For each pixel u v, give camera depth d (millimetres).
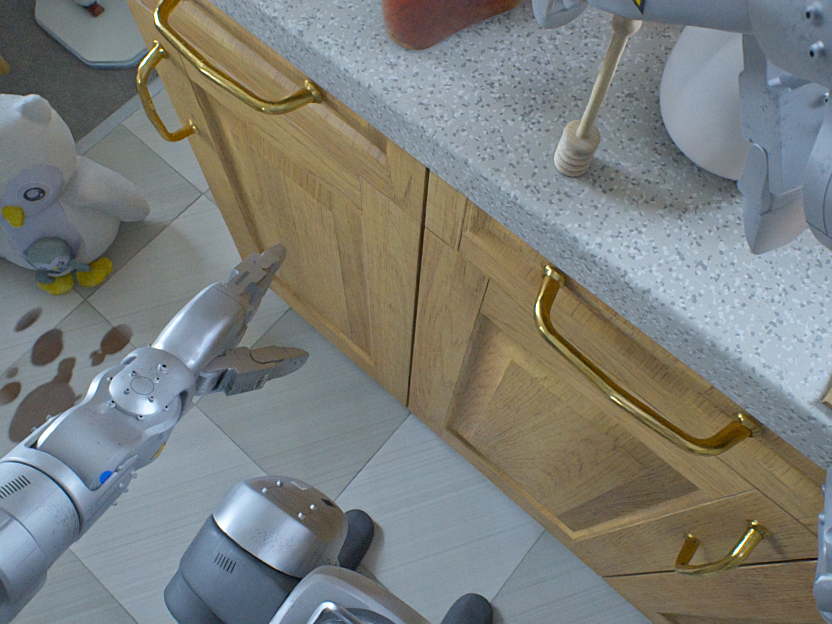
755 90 216
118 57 1512
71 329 1318
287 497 560
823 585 232
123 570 1169
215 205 1418
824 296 371
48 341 1307
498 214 416
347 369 1300
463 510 1213
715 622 853
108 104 1501
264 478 580
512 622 1151
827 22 148
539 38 429
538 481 927
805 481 472
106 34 1518
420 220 584
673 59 365
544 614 1156
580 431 684
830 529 234
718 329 363
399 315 817
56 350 1301
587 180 393
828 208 174
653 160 399
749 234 258
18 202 1120
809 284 373
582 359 467
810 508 481
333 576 455
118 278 1357
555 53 425
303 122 605
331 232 774
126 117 1487
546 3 292
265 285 559
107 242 1321
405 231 623
